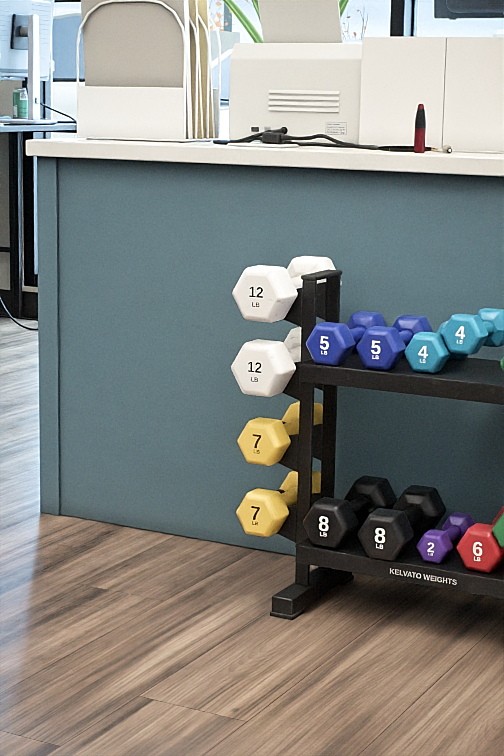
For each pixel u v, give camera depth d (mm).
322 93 2817
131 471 2982
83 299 2969
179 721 2085
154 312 2896
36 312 5705
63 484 3067
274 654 2341
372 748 2009
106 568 2747
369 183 2642
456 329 2349
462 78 2659
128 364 2944
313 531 2476
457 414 2634
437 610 2554
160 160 2801
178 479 2933
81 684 2208
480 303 2581
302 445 2516
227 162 2734
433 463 2671
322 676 2256
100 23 2955
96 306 2957
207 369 2861
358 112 2793
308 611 2538
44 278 2996
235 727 2068
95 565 2763
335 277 2540
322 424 2598
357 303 2690
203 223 2813
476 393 2297
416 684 2231
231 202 2778
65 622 2464
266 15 2861
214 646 2370
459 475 2651
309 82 2830
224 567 2765
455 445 2645
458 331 2348
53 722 2073
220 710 2125
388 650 2366
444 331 2359
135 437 2964
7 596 2585
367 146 2680
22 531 2966
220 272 2813
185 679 2235
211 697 2170
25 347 5065
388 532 2396
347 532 2454
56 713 2103
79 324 2984
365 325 2522
